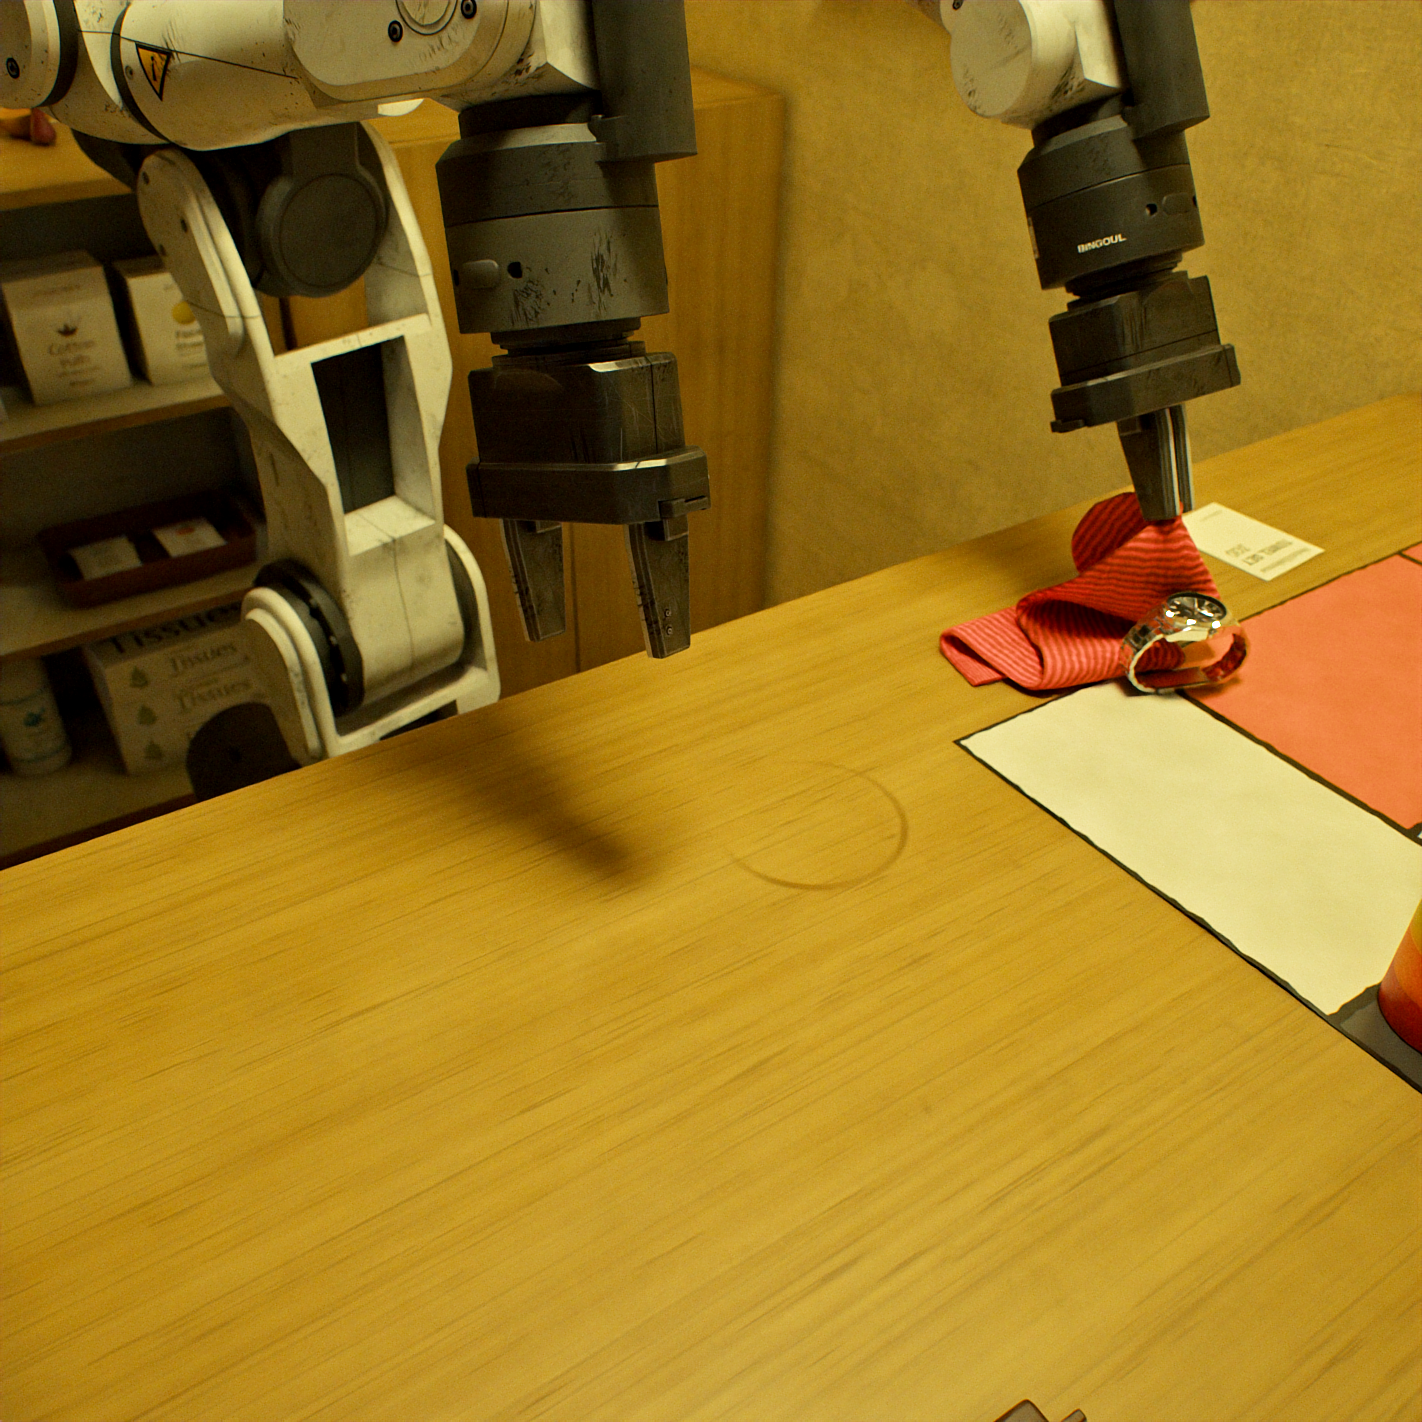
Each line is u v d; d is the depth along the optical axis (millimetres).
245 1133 528
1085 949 615
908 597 869
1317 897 644
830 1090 549
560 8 487
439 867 654
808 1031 574
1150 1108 543
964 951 613
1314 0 1136
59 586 1714
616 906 634
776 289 1900
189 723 1835
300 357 958
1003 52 675
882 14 1572
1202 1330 467
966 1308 472
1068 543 931
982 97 697
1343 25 1122
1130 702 775
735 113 1721
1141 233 686
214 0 567
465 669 1232
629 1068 556
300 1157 519
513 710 761
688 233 1773
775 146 1779
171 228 930
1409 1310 473
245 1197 504
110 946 608
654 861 660
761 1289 477
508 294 513
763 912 632
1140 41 657
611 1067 557
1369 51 1111
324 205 934
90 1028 569
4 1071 550
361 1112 537
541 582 608
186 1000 583
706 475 546
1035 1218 502
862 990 593
